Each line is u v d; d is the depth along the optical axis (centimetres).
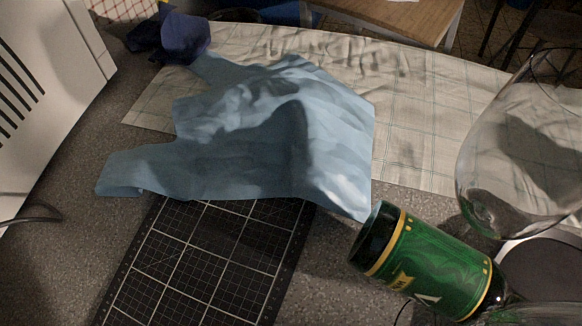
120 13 94.2
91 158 41.1
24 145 35.1
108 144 42.1
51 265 32.1
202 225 33.4
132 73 51.1
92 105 47.9
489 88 40.6
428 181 33.4
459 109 38.8
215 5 165.7
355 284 28.5
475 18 207.6
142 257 31.8
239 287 29.2
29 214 36.8
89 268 31.7
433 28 69.4
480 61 176.7
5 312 28.9
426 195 32.7
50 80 37.1
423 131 37.3
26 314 28.6
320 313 27.3
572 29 118.7
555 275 23.8
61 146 43.5
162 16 48.1
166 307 28.5
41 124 37.3
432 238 21.2
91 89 45.5
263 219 33.1
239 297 28.7
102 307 28.7
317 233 31.9
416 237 21.1
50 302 29.4
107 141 42.5
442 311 20.6
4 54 29.6
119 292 29.6
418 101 40.2
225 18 156.7
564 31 118.5
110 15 90.4
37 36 33.0
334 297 28.0
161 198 35.8
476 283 19.3
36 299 29.6
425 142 36.4
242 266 30.4
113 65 48.8
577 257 24.4
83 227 34.9
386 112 39.7
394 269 21.1
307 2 83.3
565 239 25.3
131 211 35.5
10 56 30.3
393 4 76.9
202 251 31.7
